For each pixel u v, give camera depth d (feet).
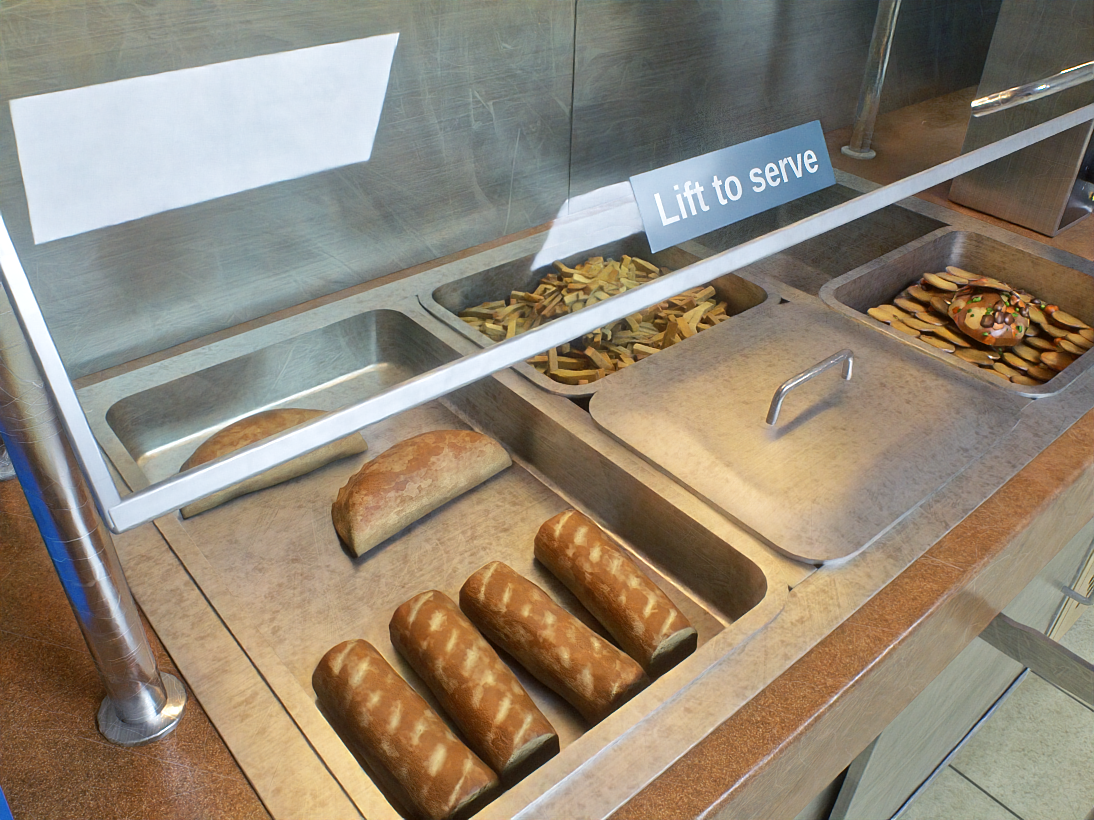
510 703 1.854
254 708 1.740
